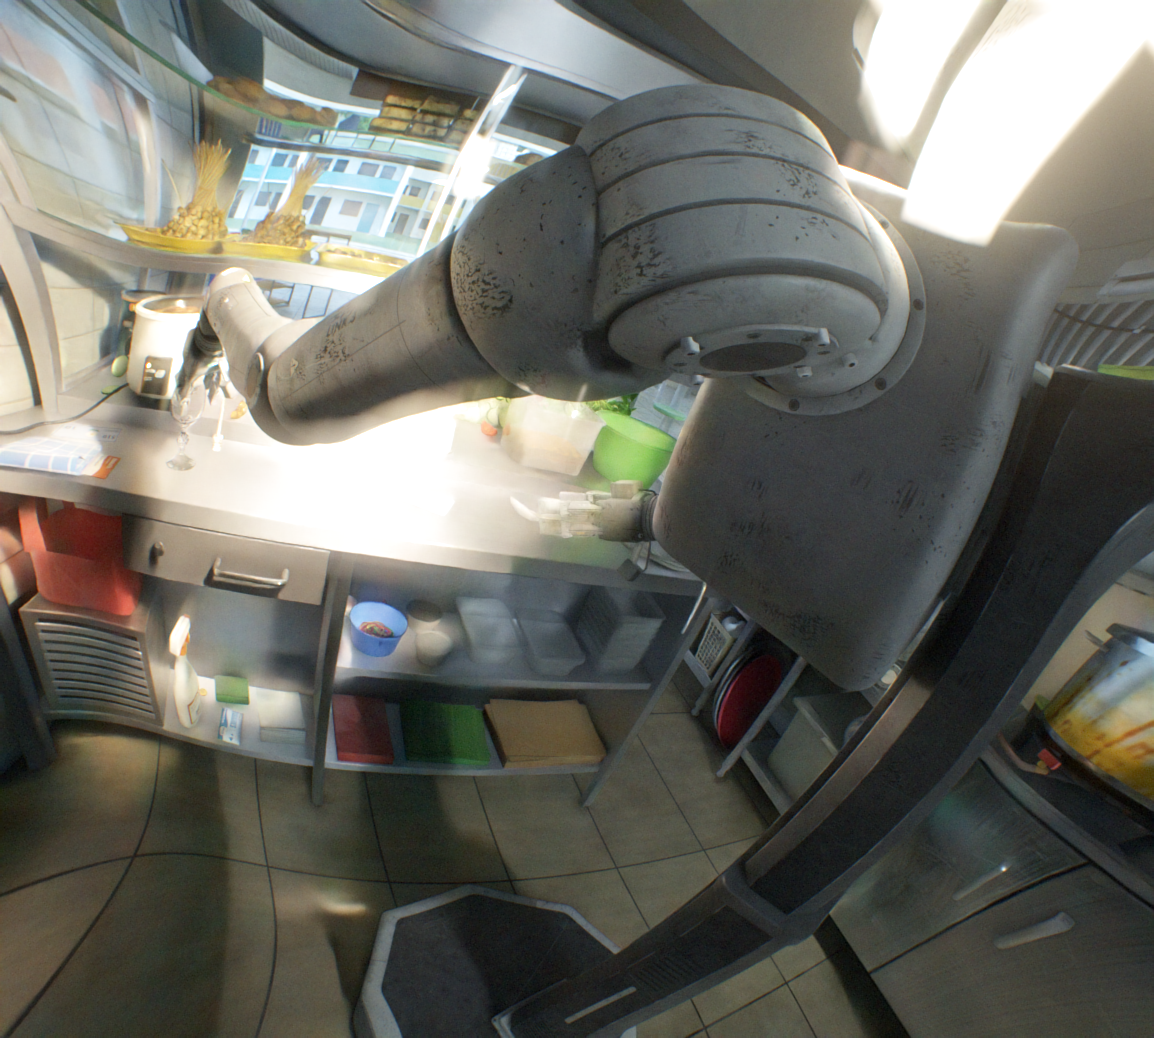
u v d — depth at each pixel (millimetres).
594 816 1511
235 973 719
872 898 1044
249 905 820
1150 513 193
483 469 1182
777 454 272
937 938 878
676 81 841
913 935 917
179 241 781
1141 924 703
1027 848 785
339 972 778
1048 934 739
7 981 683
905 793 288
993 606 255
